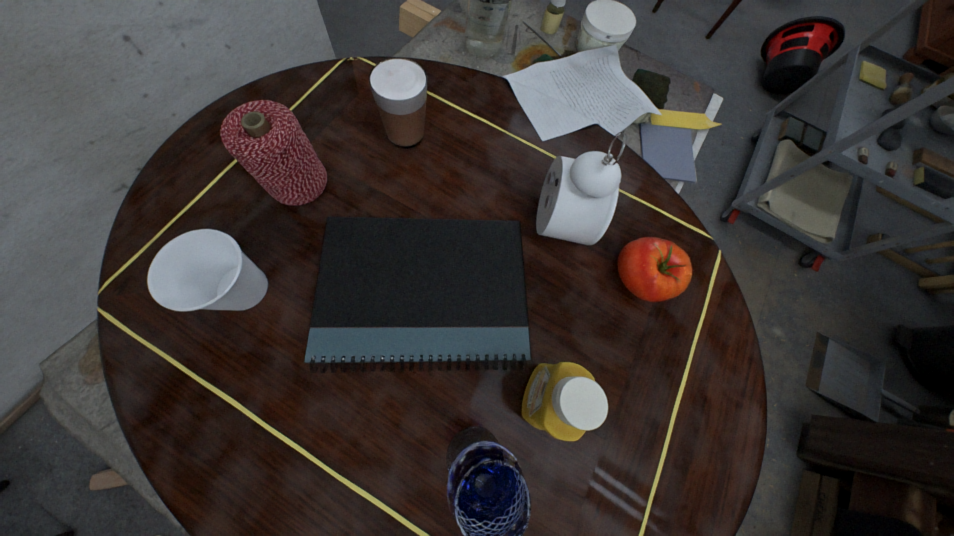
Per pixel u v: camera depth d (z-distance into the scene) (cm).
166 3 77.5
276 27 102.9
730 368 44.2
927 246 137.0
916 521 83.0
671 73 69.4
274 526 34.4
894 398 119.2
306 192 44.6
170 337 40.1
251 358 40.0
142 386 38.0
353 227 45.7
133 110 83.6
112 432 39.4
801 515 106.4
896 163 105.4
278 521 34.6
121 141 85.1
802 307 135.3
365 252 44.5
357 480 36.4
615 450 39.6
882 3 219.9
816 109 178.1
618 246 49.5
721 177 156.2
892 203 158.9
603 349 43.8
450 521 35.8
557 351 43.2
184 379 38.6
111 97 78.5
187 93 91.9
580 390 28.0
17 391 97.5
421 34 69.8
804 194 140.4
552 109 57.9
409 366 39.4
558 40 70.7
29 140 70.9
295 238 45.9
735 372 44.1
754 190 129.7
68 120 74.4
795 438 116.8
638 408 41.5
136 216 45.2
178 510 34.3
